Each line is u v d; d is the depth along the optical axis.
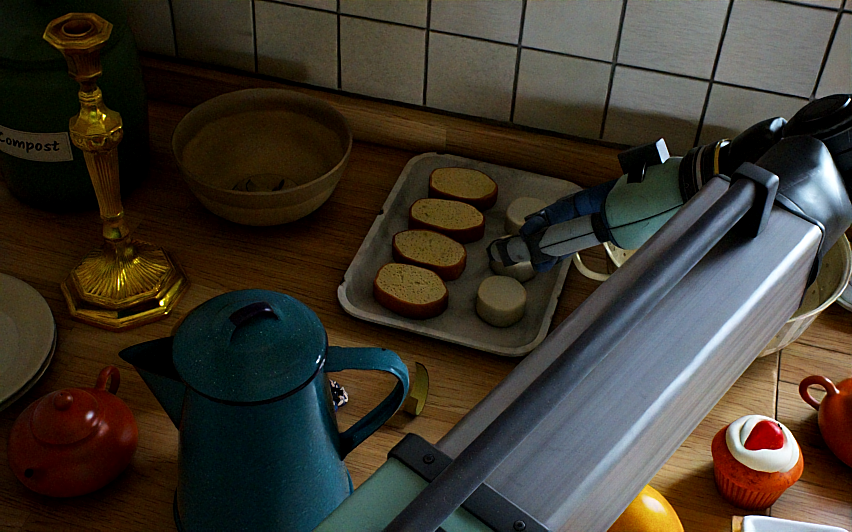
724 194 0.576
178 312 1.105
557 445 0.511
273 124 1.267
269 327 0.796
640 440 0.519
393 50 1.257
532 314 1.120
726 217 0.563
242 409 0.785
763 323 0.600
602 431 0.516
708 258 0.592
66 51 0.918
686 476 0.982
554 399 0.488
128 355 0.812
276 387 0.778
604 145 1.275
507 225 1.201
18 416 0.951
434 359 1.073
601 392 0.531
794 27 1.112
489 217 1.230
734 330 0.561
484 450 0.466
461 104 1.280
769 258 0.591
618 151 1.252
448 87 1.270
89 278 1.094
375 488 0.488
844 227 0.654
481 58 1.234
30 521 0.919
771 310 0.600
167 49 1.344
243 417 0.790
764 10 1.110
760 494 0.930
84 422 0.914
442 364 1.068
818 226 0.608
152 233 1.191
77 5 1.129
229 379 0.775
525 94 1.248
